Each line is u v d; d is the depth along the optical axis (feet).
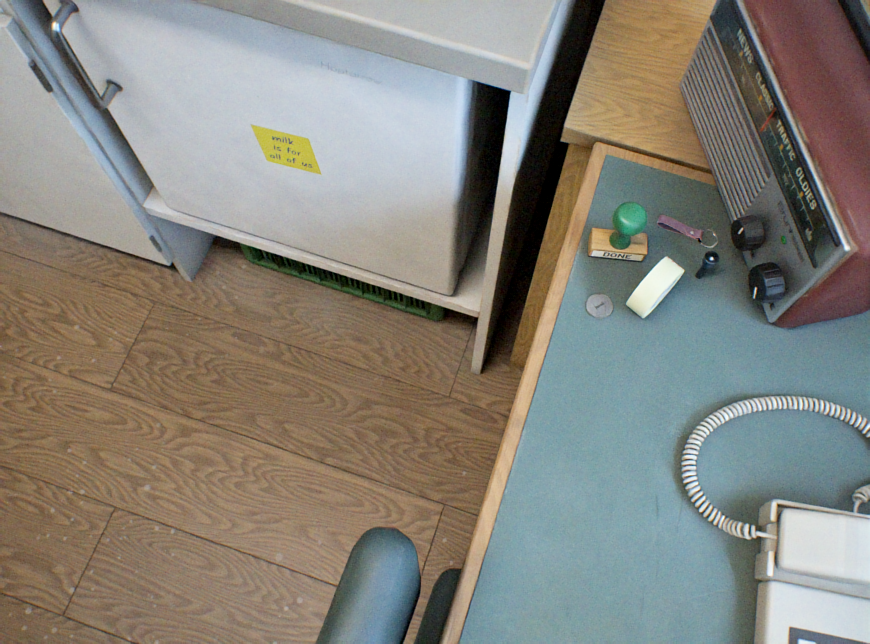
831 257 1.971
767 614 2.004
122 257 5.110
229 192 3.694
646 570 2.114
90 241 5.148
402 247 3.622
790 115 2.051
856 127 2.008
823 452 2.244
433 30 2.119
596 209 2.525
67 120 3.407
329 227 3.682
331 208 3.501
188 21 2.617
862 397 2.307
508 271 4.386
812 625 1.973
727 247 2.483
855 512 2.140
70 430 4.681
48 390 4.769
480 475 4.629
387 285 4.061
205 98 3.016
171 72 2.930
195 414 4.732
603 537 2.144
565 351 2.342
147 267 5.087
